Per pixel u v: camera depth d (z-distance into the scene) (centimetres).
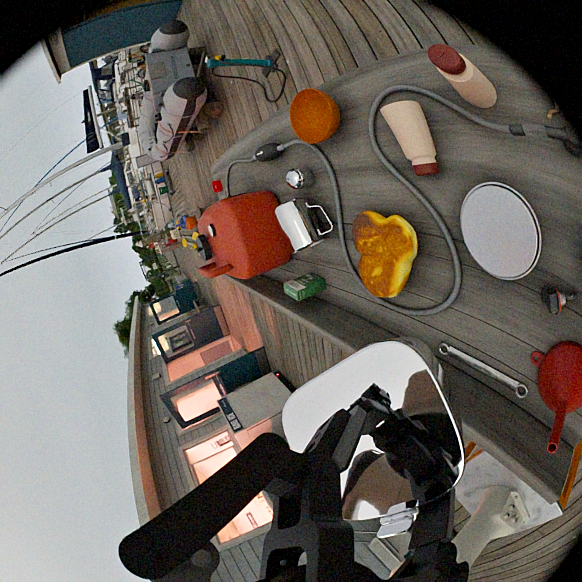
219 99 181.9
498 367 25.8
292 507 7.3
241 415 361.9
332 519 5.5
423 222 30.0
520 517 23.1
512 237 15.7
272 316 349.4
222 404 391.0
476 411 26.2
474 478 44.6
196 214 216.3
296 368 351.7
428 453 8.6
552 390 13.5
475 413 26.0
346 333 51.7
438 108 15.3
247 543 244.2
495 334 25.2
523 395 21.1
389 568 160.2
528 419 19.7
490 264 20.4
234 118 183.5
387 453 9.9
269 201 61.0
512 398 23.7
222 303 641.5
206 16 74.7
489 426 23.1
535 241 12.7
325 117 32.3
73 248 732.1
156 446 421.1
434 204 26.4
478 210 18.5
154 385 596.6
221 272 65.6
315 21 43.8
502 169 13.4
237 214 58.4
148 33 111.6
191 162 369.6
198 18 81.8
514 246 15.9
